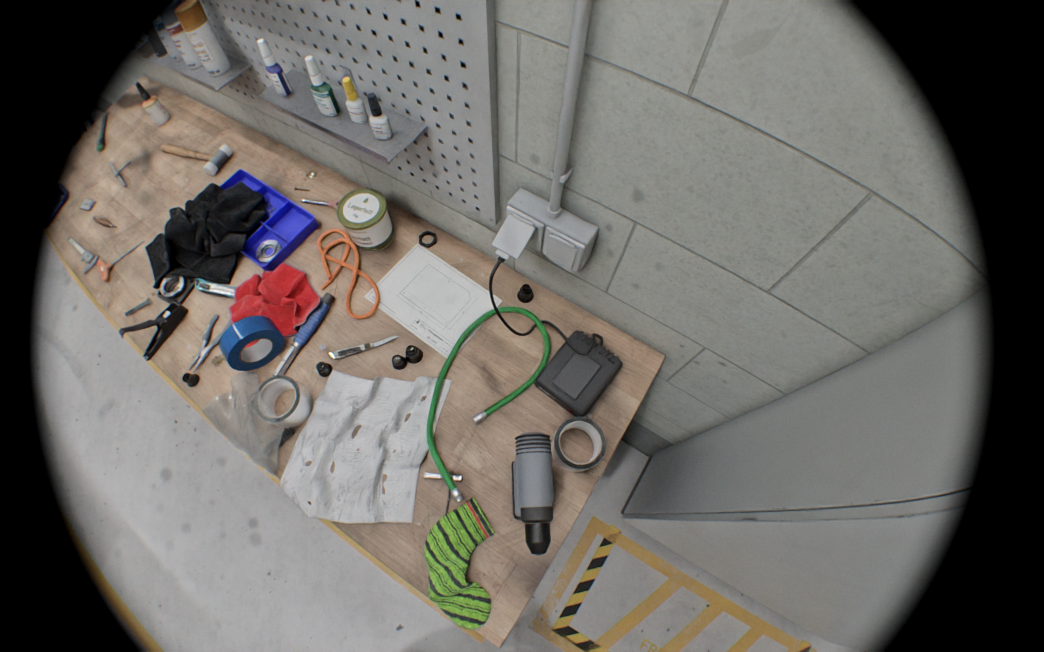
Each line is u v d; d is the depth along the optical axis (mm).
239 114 1296
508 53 582
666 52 459
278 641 1498
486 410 954
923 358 494
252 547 1631
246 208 1124
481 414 948
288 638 1504
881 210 450
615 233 776
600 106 574
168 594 1538
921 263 463
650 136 568
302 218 1174
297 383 926
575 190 744
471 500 890
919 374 488
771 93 427
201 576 1577
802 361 752
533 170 763
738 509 783
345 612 1550
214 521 1665
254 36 841
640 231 734
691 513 1002
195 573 1580
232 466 1755
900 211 434
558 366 961
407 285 1095
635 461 1783
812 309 641
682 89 486
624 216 727
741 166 524
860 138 403
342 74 799
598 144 632
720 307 772
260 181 1184
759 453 834
